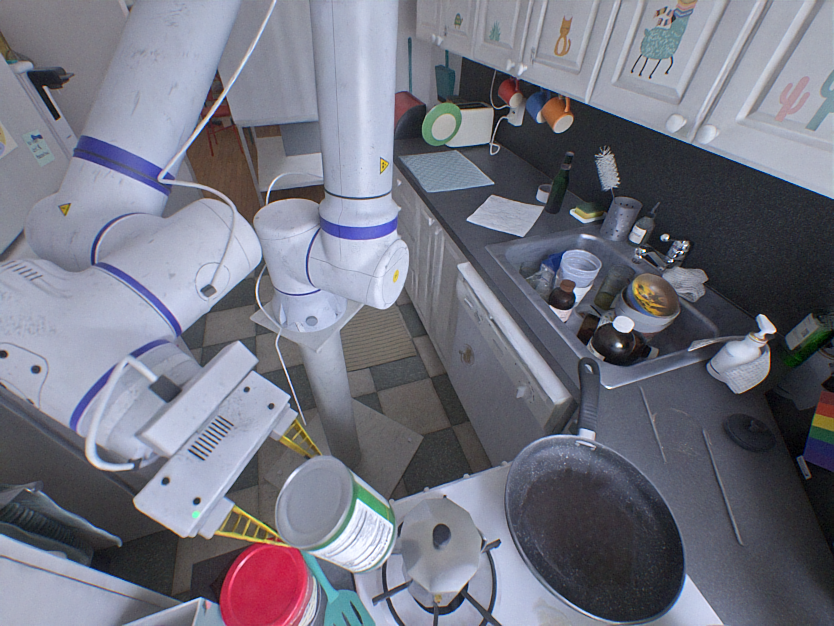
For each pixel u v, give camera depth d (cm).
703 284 111.1
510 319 108.2
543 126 166.1
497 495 64.8
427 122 162.7
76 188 39.4
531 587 55.0
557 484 62.9
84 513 115.8
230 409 34.0
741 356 78.8
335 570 57.6
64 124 175.4
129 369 29.4
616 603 50.6
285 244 74.9
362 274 70.5
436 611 50.7
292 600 44.0
